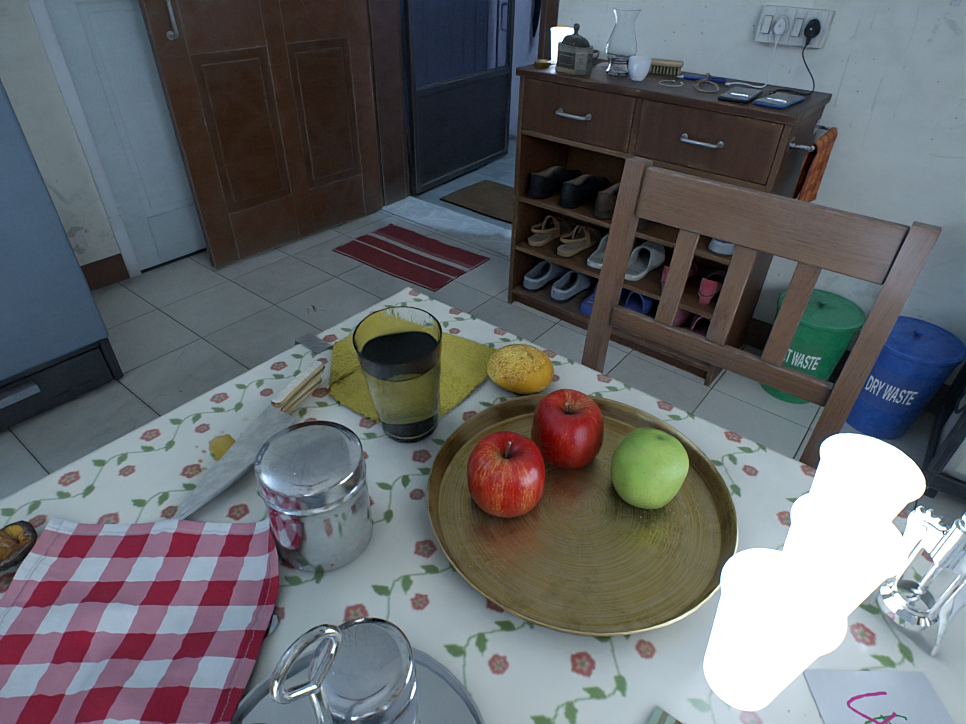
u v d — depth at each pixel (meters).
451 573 0.477
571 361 0.718
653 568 0.484
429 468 0.569
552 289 2.189
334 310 2.241
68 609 0.438
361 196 2.885
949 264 1.642
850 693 0.408
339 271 2.494
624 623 0.444
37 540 0.479
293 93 2.401
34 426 1.690
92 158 2.129
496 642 0.432
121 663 0.406
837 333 1.667
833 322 1.682
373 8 2.563
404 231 2.822
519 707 0.396
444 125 3.188
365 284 2.410
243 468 0.538
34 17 1.855
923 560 0.499
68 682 0.400
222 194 2.344
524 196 2.054
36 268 1.530
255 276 2.440
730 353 0.953
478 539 0.502
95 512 0.517
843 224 0.797
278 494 0.421
